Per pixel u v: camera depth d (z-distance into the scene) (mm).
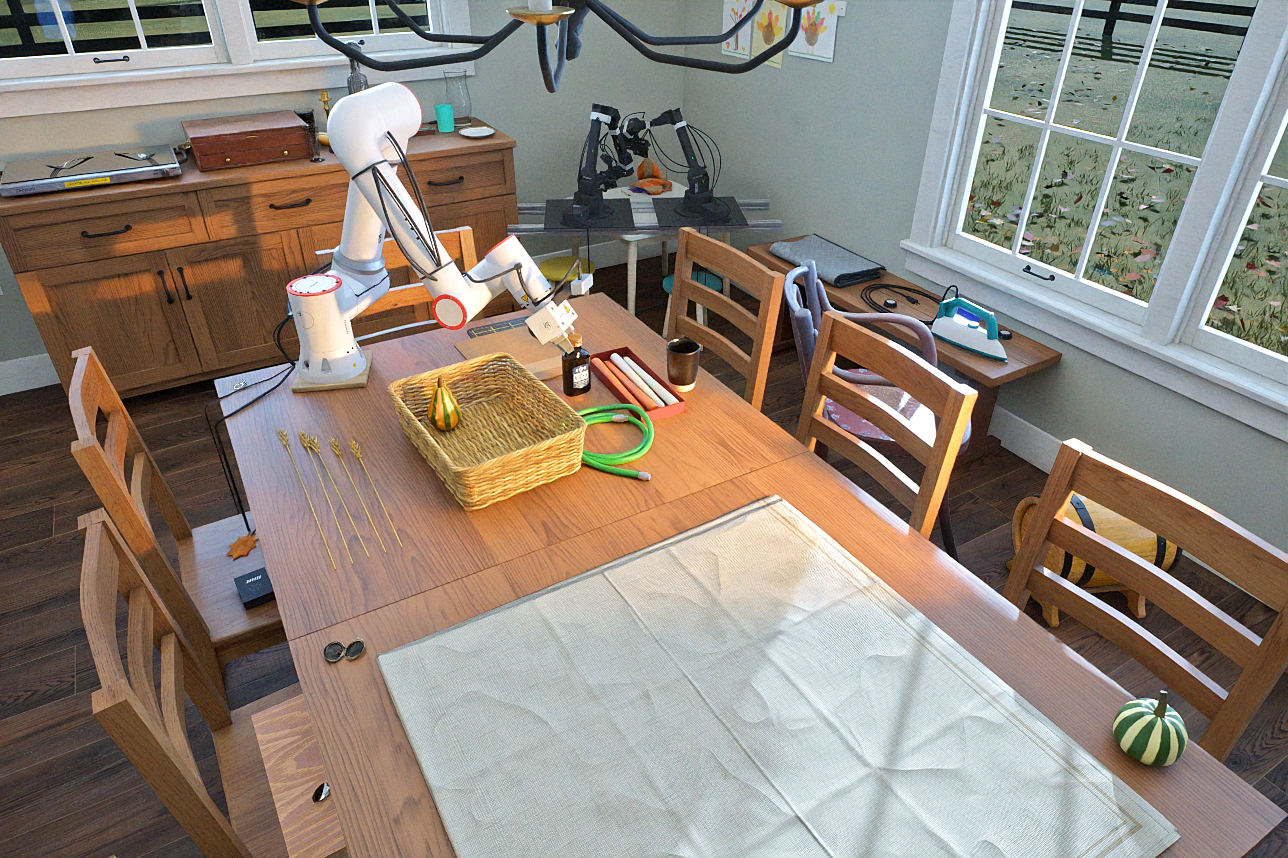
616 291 4214
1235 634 1207
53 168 2823
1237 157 2143
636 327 2157
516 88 3797
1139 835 984
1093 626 1413
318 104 3408
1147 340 2468
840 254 3346
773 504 1515
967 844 974
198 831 1070
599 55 3926
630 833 984
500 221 3550
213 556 1848
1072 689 1180
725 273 2163
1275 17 1986
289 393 1860
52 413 3192
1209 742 1261
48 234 2745
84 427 1395
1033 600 2382
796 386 3411
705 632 1253
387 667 1188
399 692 1149
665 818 1000
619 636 1244
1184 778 1062
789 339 3685
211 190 2923
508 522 1484
